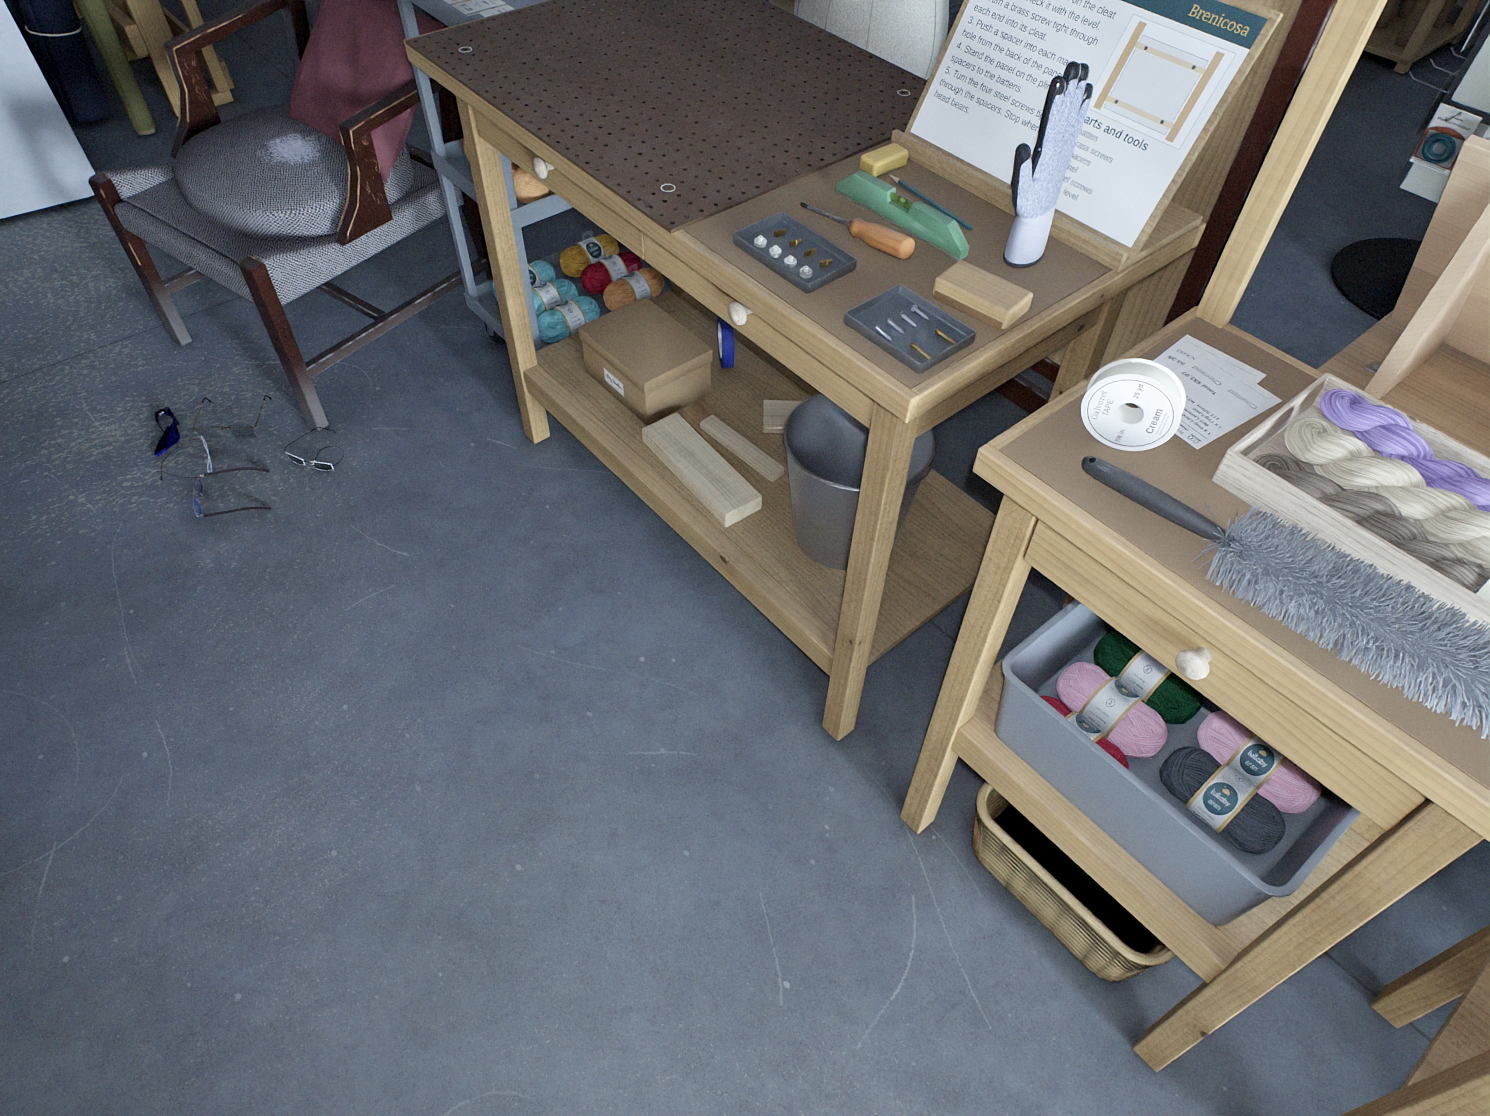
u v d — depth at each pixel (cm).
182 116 234.9
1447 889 170.3
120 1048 148.7
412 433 236.6
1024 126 136.8
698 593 207.4
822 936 161.8
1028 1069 149.9
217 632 197.7
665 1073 148.1
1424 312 111.6
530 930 161.2
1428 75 378.0
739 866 169.1
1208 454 107.3
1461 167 102.9
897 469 131.6
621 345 206.4
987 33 138.7
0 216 286.8
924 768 159.3
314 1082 146.3
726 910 164.1
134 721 184.3
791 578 182.3
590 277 248.7
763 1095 146.6
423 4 187.3
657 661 196.0
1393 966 161.6
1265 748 136.2
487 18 173.9
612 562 212.2
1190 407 112.1
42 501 219.2
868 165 142.6
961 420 245.1
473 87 157.0
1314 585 88.6
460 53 164.7
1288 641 91.2
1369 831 136.1
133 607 201.2
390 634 198.5
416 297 245.1
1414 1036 154.8
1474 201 105.1
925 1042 151.9
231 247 215.7
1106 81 128.9
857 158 147.1
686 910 164.0
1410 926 165.9
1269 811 130.6
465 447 234.0
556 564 211.5
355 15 215.2
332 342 258.0
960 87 142.3
